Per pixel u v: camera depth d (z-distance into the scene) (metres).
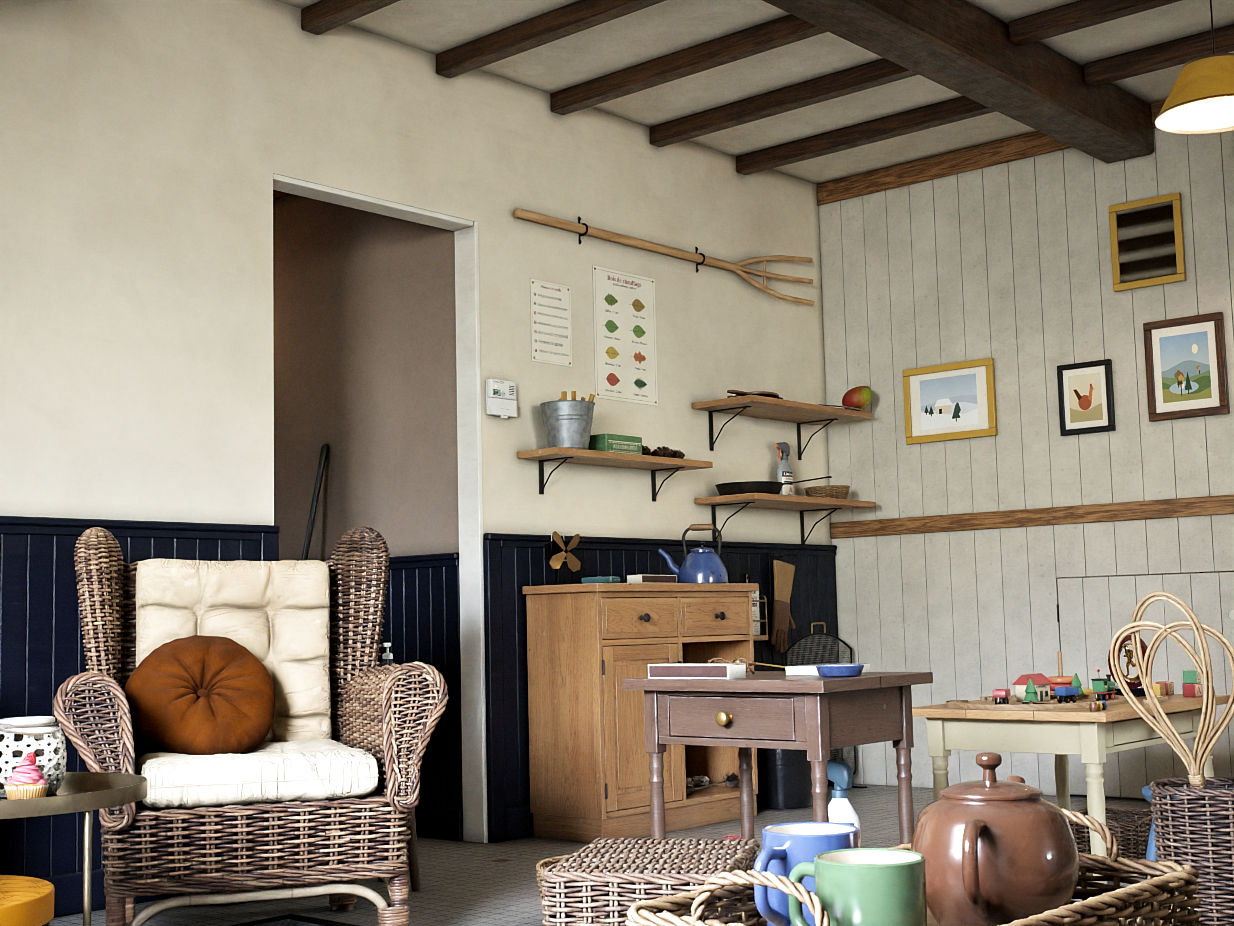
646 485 5.991
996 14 5.107
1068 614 6.153
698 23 5.122
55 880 4.035
